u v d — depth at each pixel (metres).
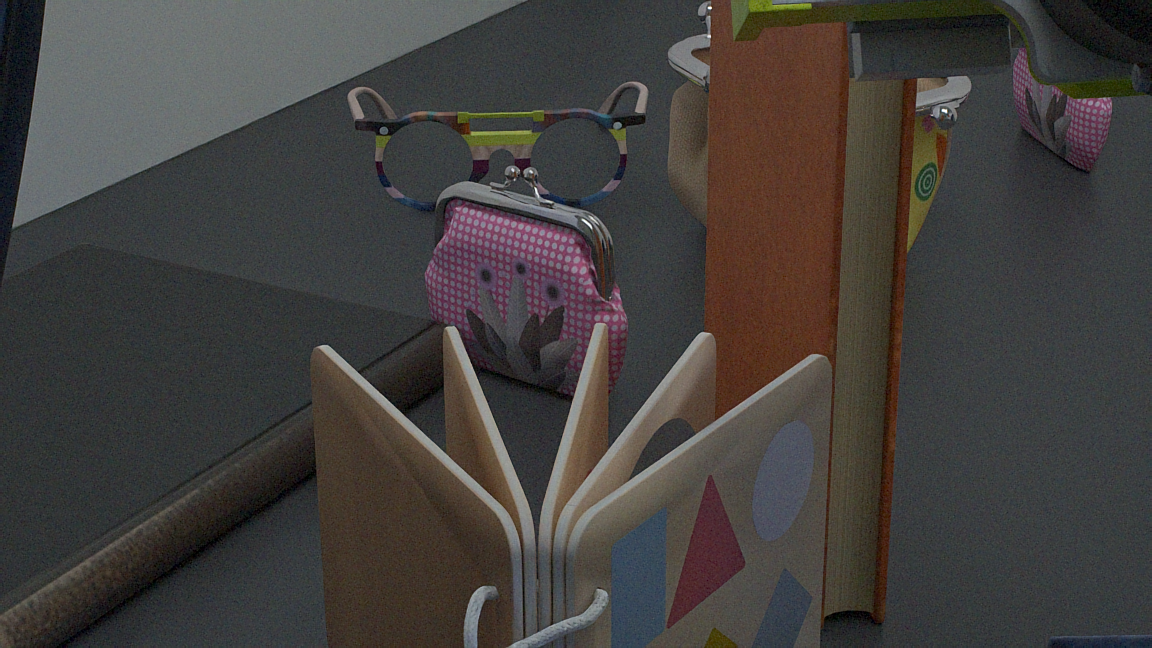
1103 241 0.987
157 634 0.672
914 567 0.709
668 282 0.943
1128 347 0.875
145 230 1.005
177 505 0.704
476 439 0.576
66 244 0.988
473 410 0.577
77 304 0.862
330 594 0.640
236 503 0.725
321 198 1.045
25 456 0.736
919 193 0.955
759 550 0.594
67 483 0.717
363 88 1.098
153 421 0.761
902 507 0.748
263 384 0.790
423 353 0.822
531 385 0.843
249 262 0.966
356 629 0.625
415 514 0.563
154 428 0.756
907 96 0.605
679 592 0.559
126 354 0.816
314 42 1.193
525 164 1.018
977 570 0.707
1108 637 0.593
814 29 0.618
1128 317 0.904
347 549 0.618
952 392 0.836
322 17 1.195
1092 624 0.675
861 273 0.631
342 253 0.976
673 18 1.354
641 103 1.044
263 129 1.146
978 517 0.741
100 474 0.723
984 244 0.984
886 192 0.621
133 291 0.875
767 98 0.673
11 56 0.431
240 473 0.729
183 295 0.870
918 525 0.736
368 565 0.604
